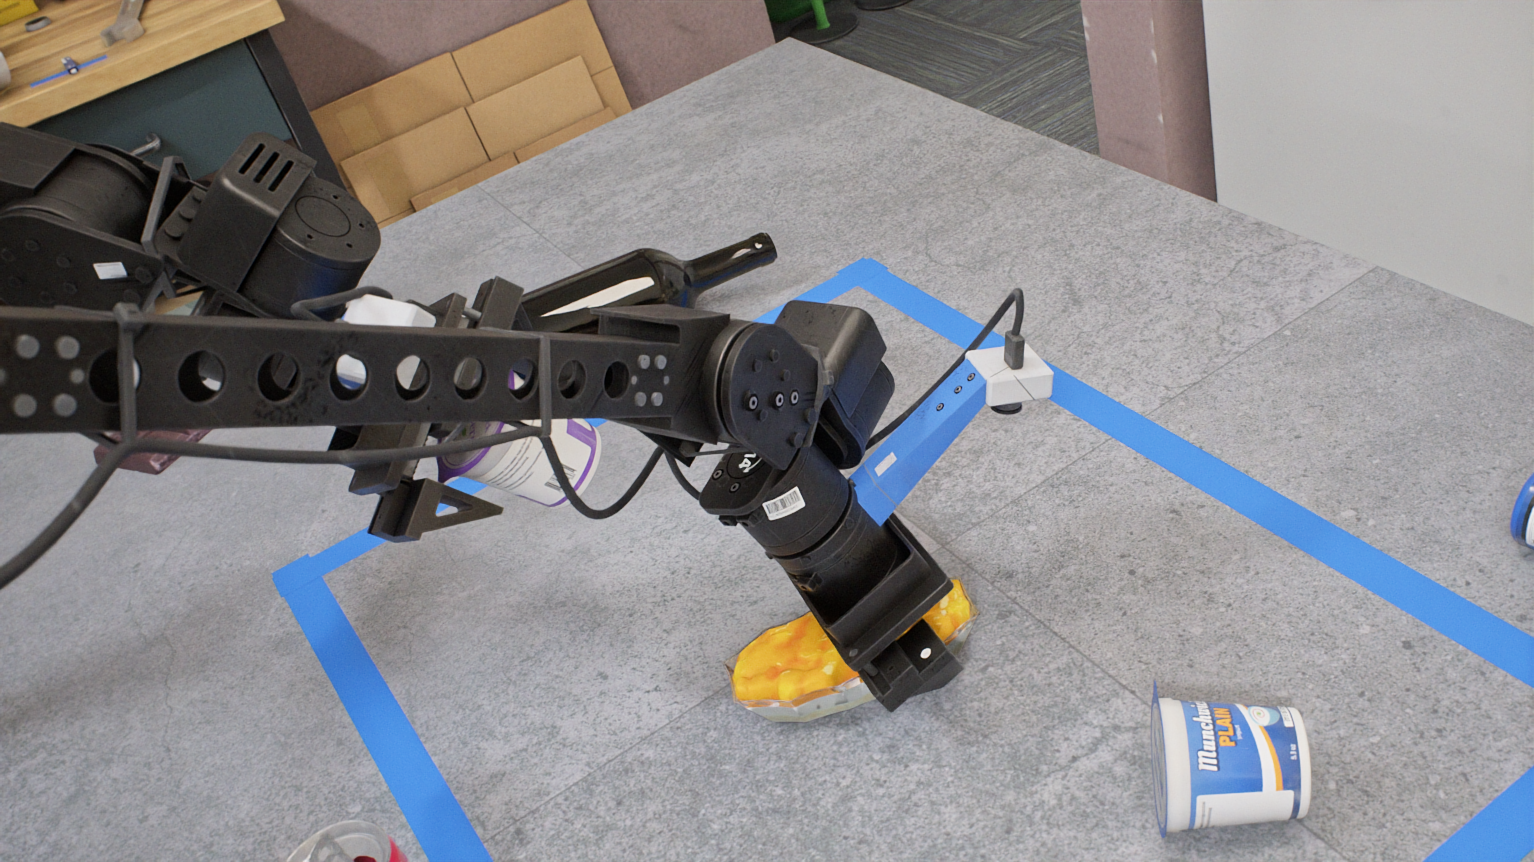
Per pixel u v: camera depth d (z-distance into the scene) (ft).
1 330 1.242
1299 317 3.310
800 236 4.137
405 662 3.036
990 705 2.592
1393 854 2.185
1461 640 2.476
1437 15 4.323
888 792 2.487
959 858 2.349
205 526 3.615
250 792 2.829
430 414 1.672
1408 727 2.360
